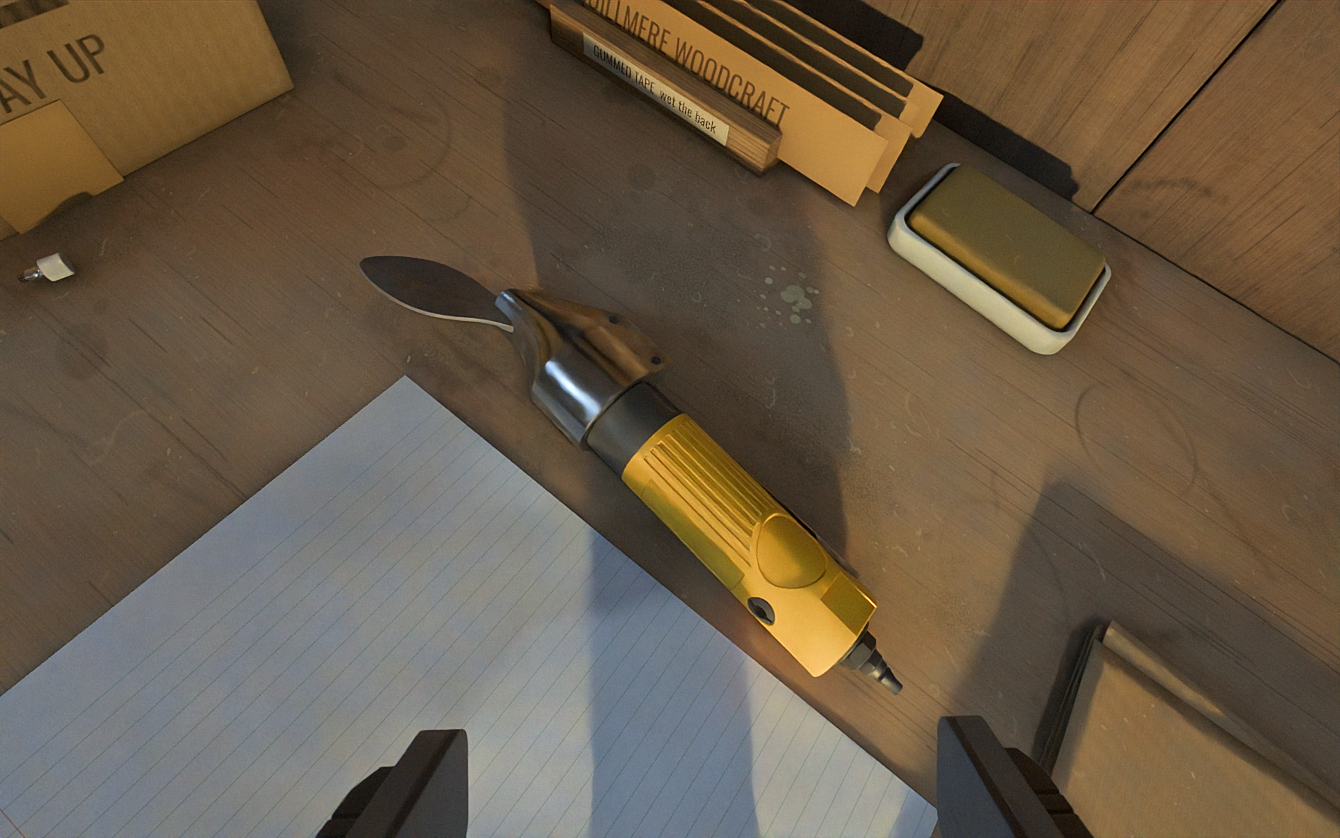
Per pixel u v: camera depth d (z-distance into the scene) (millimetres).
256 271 330
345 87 405
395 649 258
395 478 291
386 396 309
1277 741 305
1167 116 412
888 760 271
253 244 338
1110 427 381
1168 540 349
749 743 264
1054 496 350
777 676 279
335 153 378
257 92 378
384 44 431
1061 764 271
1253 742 291
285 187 359
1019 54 438
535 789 243
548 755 249
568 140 417
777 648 285
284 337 315
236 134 371
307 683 247
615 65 441
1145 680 295
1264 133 388
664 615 282
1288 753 303
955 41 457
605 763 251
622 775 250
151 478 273
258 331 314
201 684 241
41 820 215
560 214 385
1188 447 384
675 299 370
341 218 356
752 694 273
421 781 99
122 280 315
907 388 368
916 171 465
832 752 268
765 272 392
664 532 301
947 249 398
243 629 252
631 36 445
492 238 368
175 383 295
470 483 296
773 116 421
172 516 267
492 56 444
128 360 296
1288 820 275
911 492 335
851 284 400
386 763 239
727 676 275
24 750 222
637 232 389
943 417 363
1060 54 424
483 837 233
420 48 435
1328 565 360
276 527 272
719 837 246
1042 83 442
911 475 340
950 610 308
